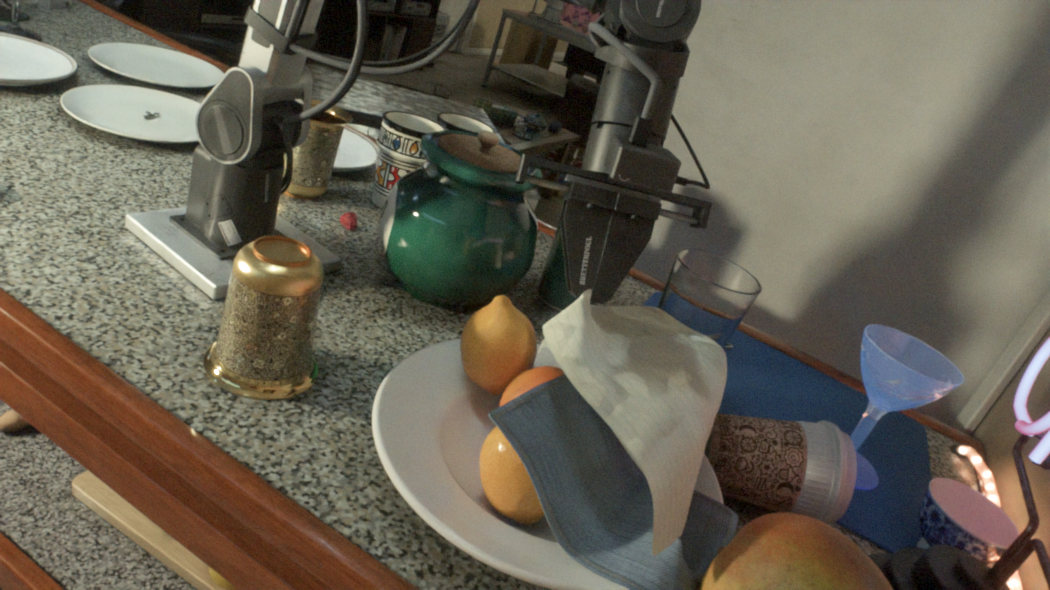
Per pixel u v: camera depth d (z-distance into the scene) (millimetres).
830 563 416
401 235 720
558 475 485
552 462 483
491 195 713
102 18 1305
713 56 1345
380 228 750
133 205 747
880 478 747
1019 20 950
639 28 507
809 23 1191
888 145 1097
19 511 713
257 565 487
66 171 763
